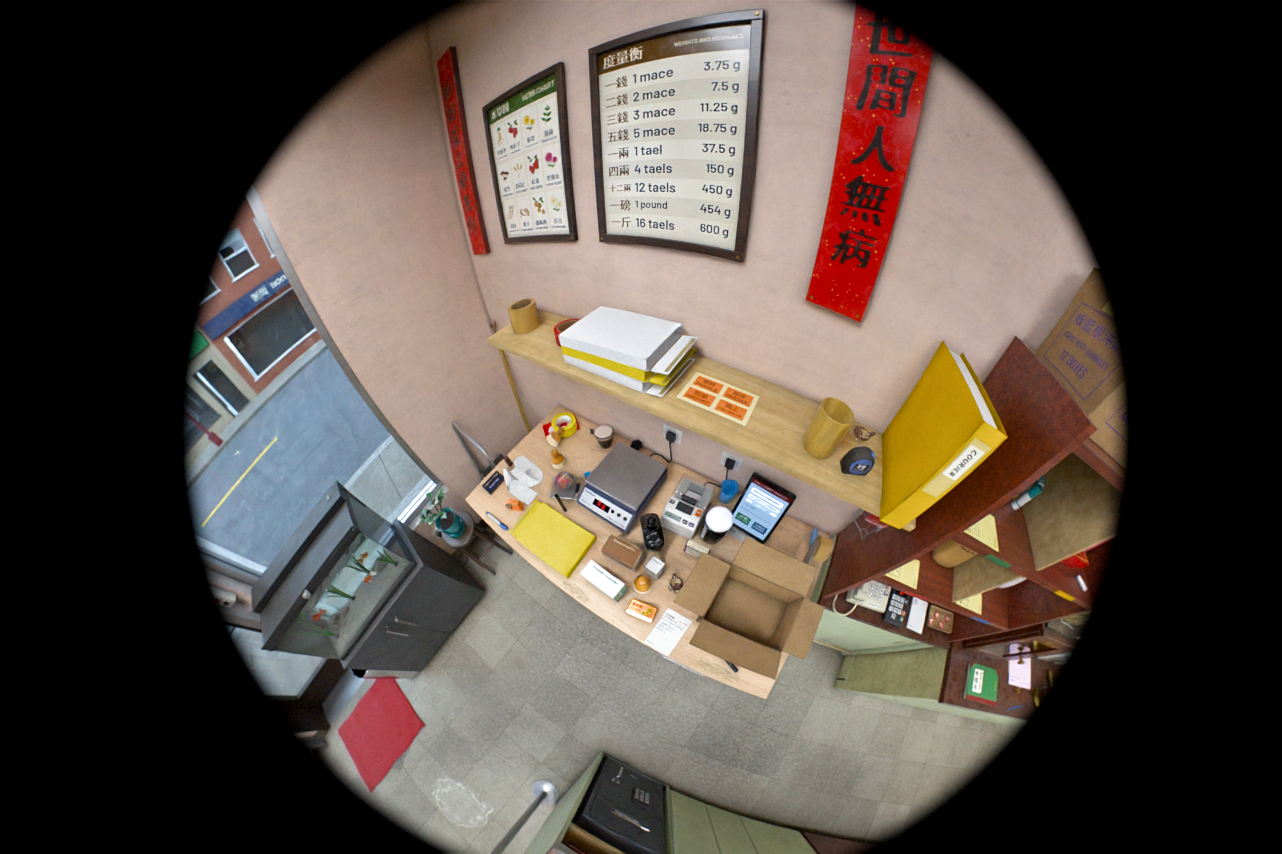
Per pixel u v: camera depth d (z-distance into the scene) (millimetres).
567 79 328
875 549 619
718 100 292
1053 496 233
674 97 314
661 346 713
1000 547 285
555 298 948
